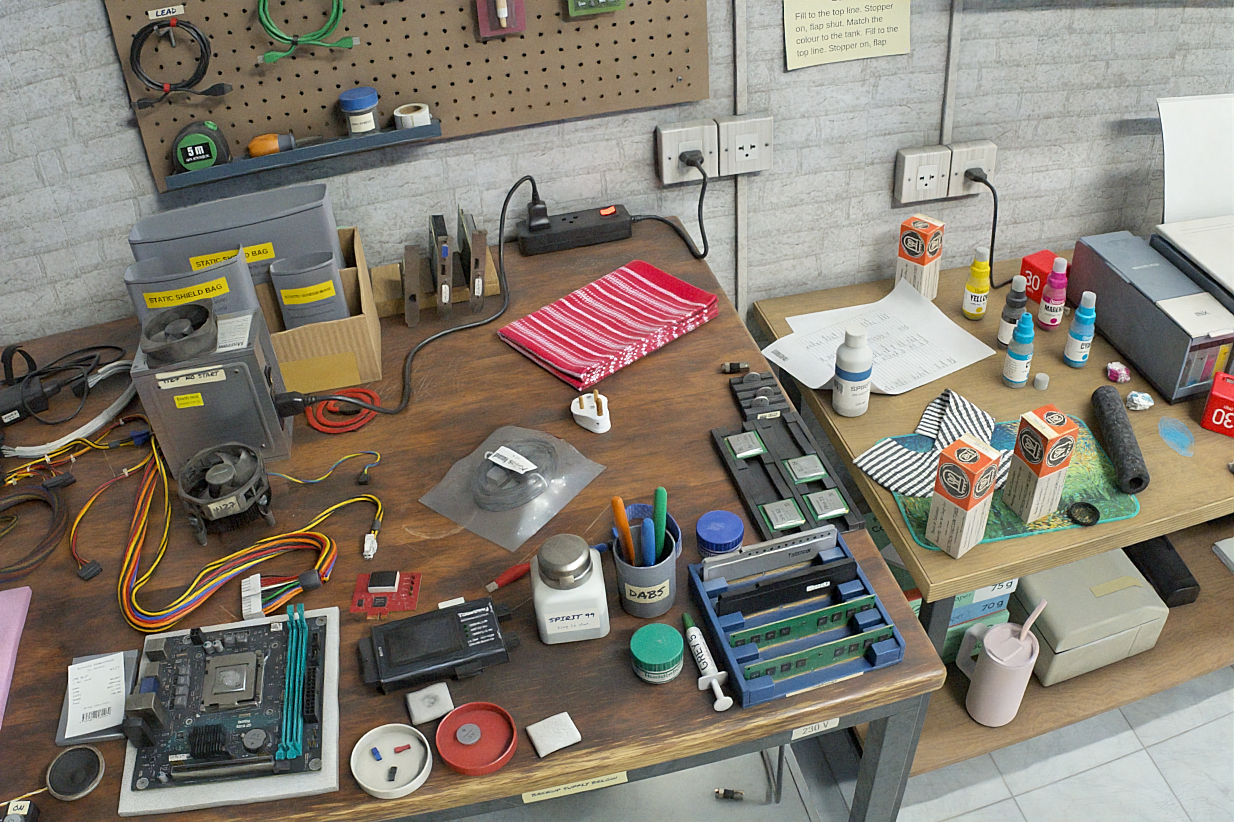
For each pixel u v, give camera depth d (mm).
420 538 991
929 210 1622
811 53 1401
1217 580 1798
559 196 1459
